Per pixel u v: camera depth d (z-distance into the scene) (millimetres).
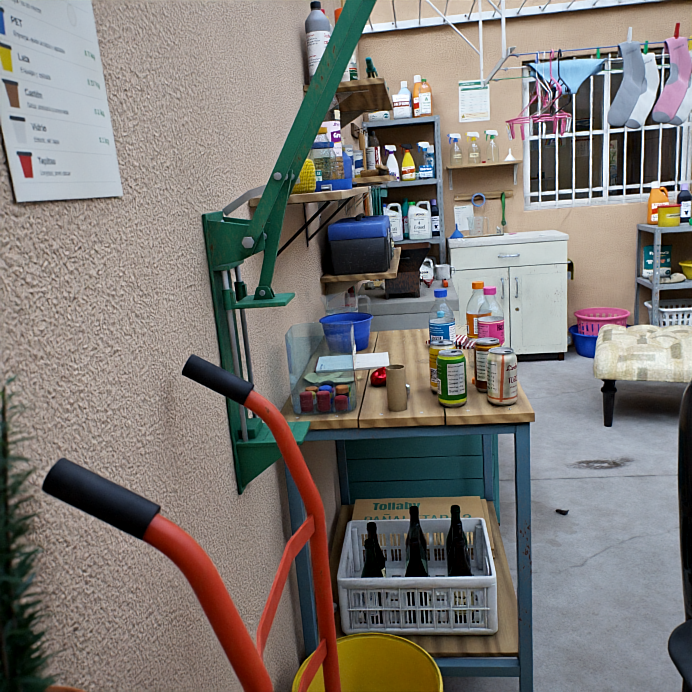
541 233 4663
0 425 267
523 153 4819
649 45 4497
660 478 2847
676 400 3744
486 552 1759
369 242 2285
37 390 592
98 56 737
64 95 659
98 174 721
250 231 1057
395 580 1634
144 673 776
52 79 639
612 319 4551
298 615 1654
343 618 1678
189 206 1016
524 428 1413
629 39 2480
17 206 577
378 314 3278
